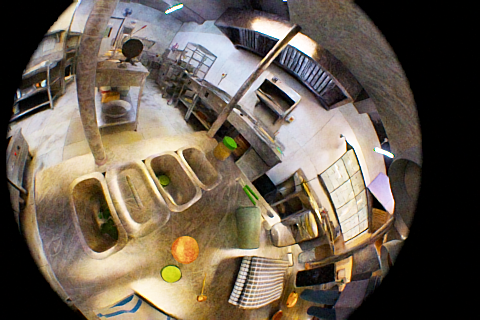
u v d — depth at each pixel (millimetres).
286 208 1583
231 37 1266
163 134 1466
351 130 704
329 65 347
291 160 1622
